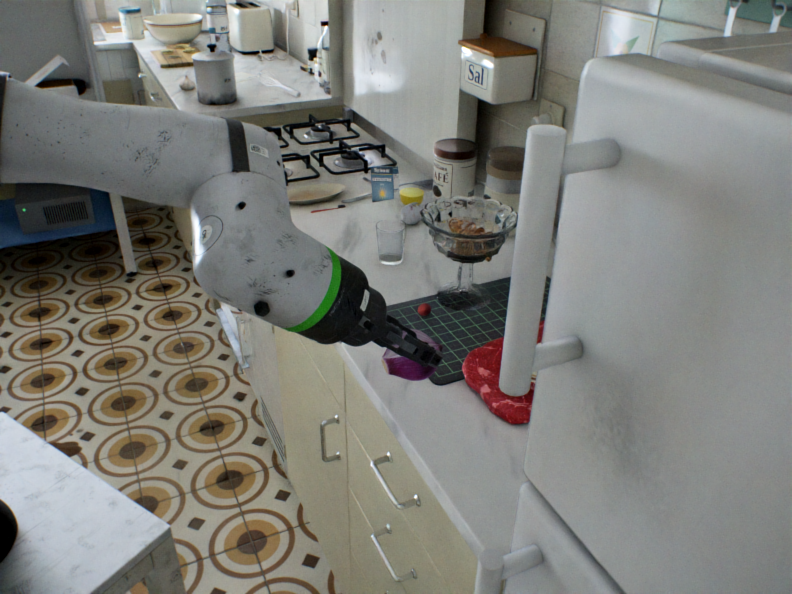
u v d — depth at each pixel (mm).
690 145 357
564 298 488
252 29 2989
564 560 564
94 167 674
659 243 392
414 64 1894
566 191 461
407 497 1028
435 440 937
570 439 519
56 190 2978
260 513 1933
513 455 914
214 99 2321
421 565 1036
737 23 1028
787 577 358
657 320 407
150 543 899
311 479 1651
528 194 397
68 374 2468
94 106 678
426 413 984
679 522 427
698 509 409
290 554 1816
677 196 373
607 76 404
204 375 2473
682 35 1124
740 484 375
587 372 481
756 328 344
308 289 696
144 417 2273
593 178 432
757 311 341
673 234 381
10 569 859
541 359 467
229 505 1956
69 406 2315
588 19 1314
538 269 419
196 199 696
